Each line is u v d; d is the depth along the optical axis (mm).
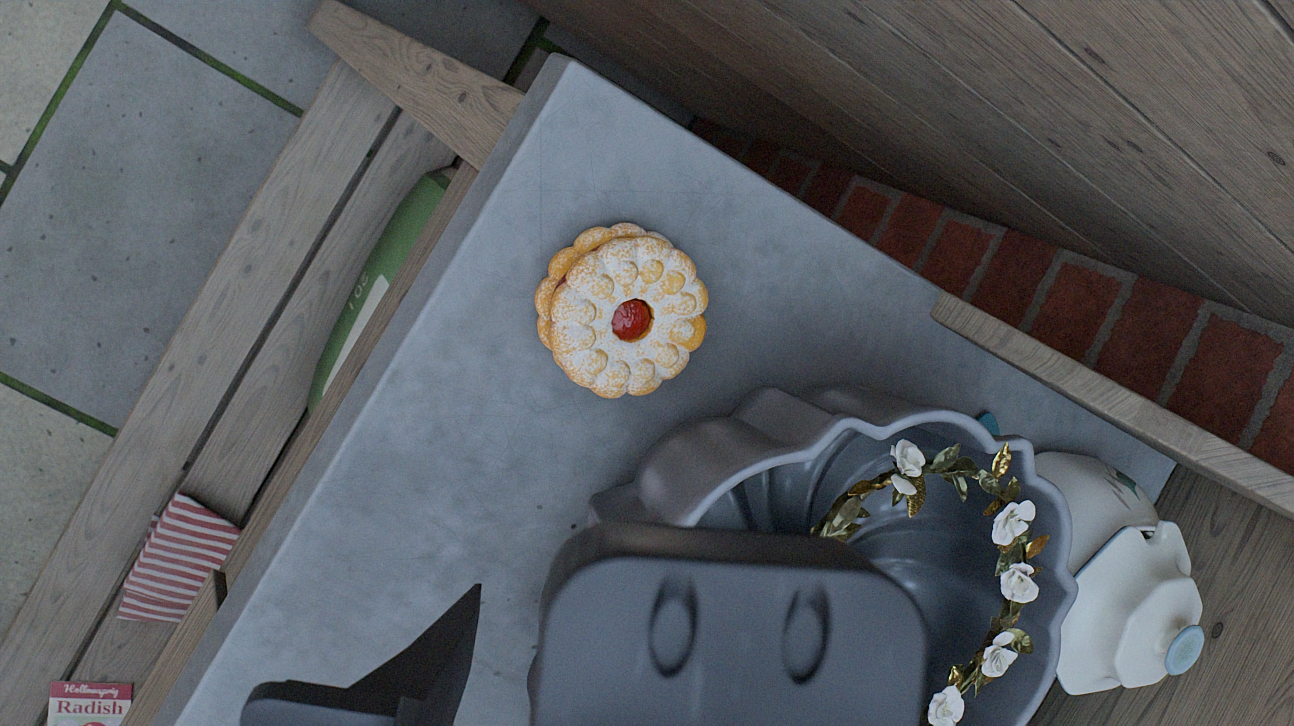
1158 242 624
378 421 435
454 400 446
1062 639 482
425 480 444
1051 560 460
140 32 1202
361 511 434
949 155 742
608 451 474
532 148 451
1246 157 401
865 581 122
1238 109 362
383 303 556
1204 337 689
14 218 1160
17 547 1174
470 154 556
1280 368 628
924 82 591
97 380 1203
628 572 121
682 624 121
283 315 1022
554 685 117
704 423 448
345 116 1033
